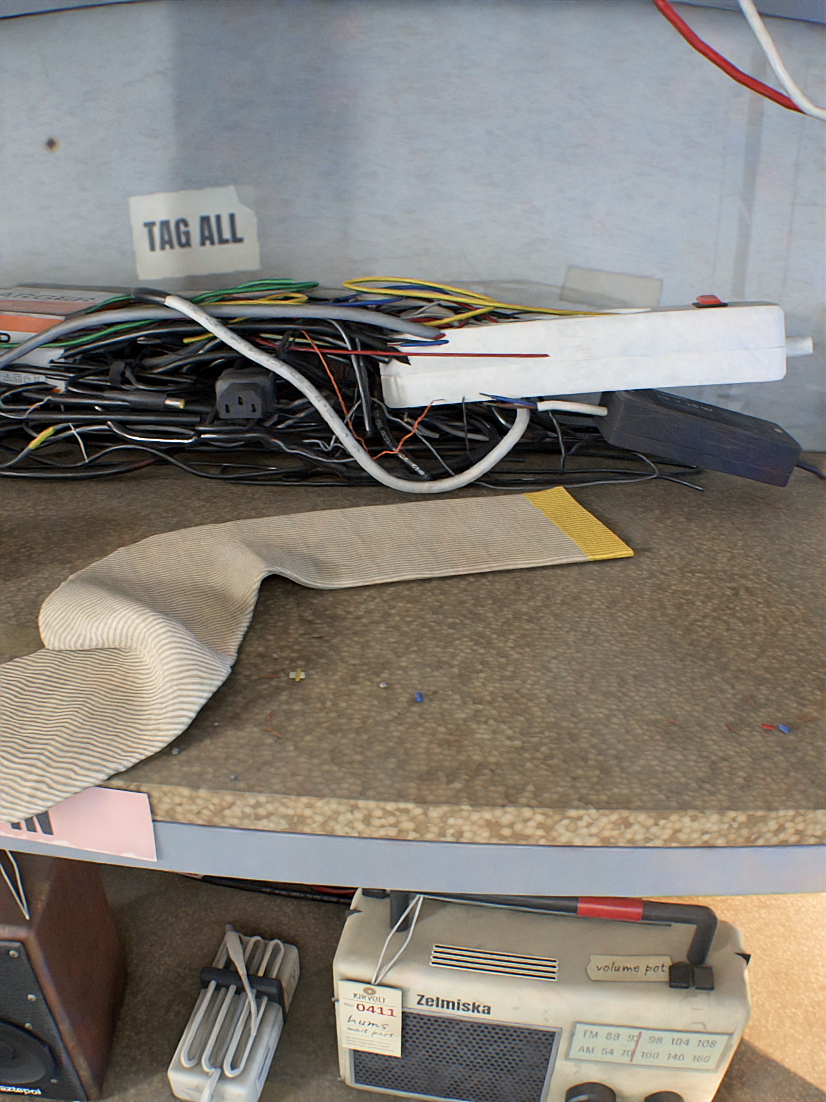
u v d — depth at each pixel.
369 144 0.547
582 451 0.581
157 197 0.567
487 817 0.277
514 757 0.299
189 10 0.511
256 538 0.444
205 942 0.620
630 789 0.283
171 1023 0.552
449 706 0.325
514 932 0.476
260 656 0.354
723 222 0.555
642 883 0.287
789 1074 0.511
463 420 0.554
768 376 0.463
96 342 0.488
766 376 0.463
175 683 0.307
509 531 0.460
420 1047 0.472
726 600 0.403
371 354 0.477
